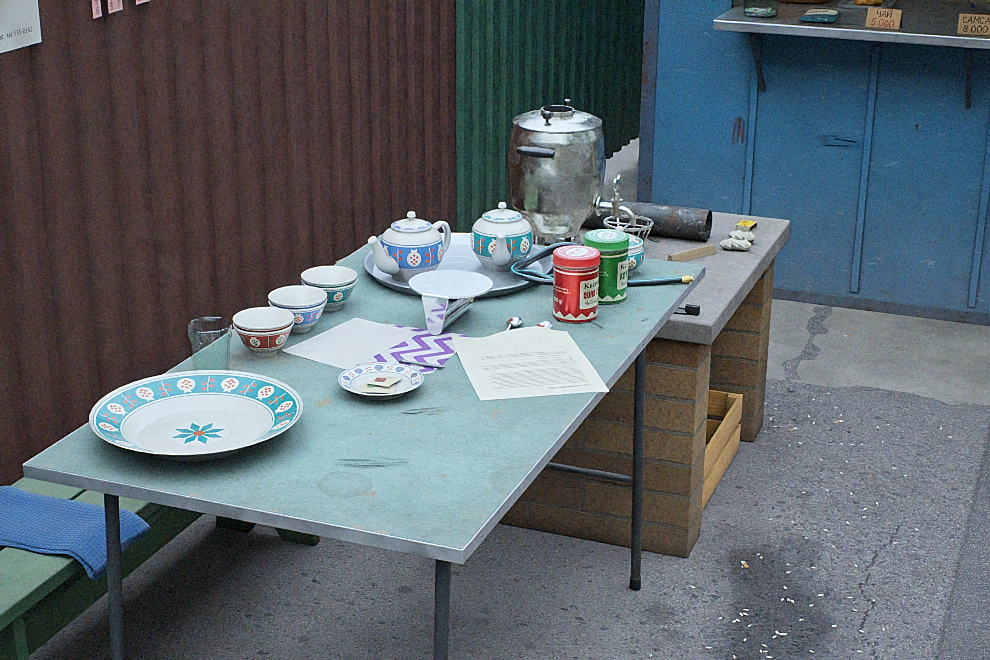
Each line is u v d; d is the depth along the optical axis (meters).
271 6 3.846
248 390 2.508
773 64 4.998
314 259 4.284
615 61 6.598
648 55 5.133
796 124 5.034
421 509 2.193
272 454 2.357
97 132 3.245
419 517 2.170
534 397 2.567
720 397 4.072
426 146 4.890
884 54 4.862
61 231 3.176
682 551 3.583
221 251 3.793
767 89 5.031
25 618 2.832
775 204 5.145
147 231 3.501
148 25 3.371
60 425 3.293
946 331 4.976
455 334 2.832
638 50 6.899
